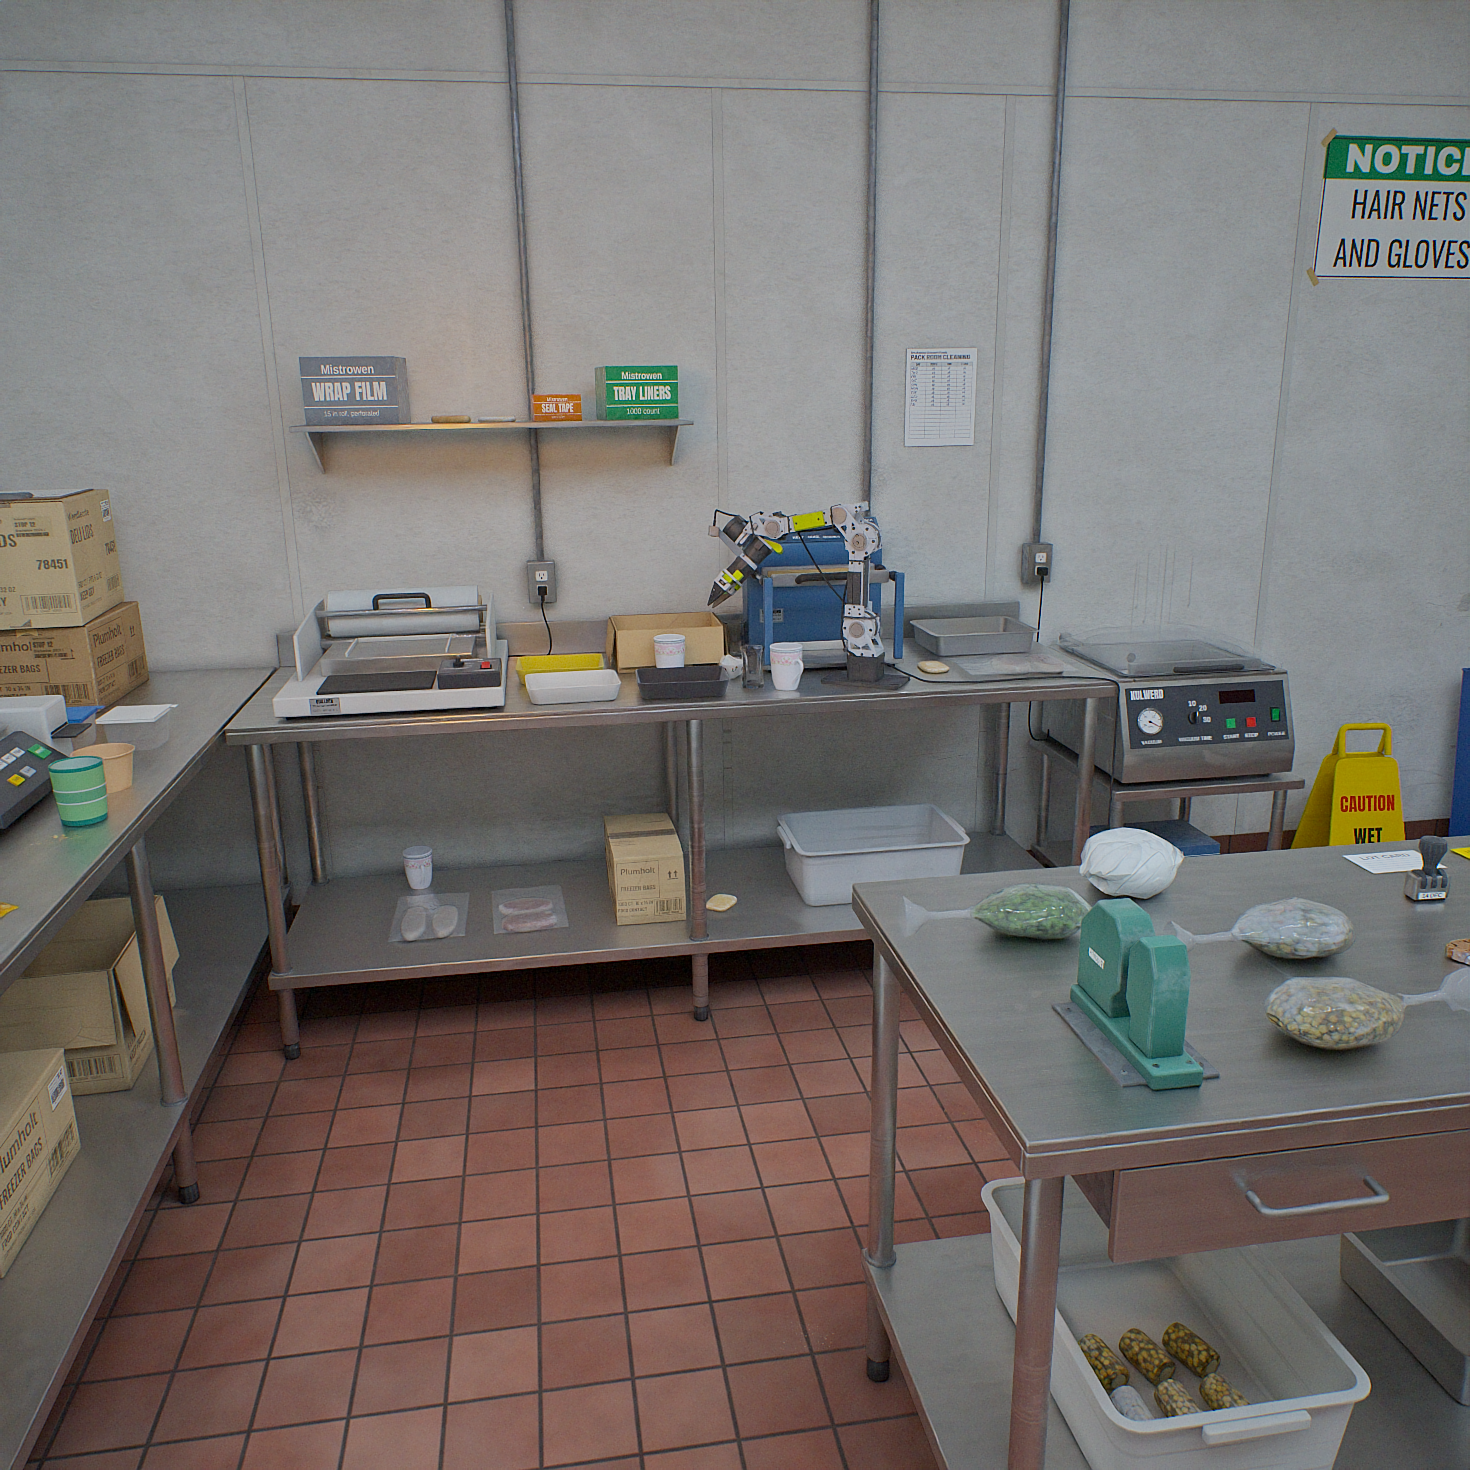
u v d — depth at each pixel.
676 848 3.336
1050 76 3.427
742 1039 3.200
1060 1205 1.301
